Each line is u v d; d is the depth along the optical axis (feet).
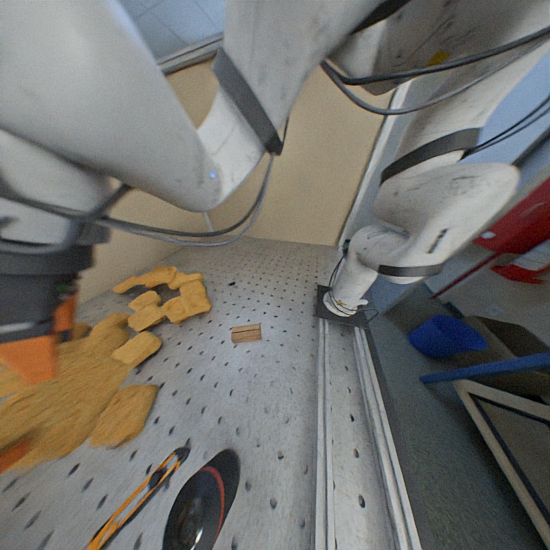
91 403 0.509
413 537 0.559
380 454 0.736
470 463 2.199
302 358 1.219
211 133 0.431
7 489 0.719
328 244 3.098
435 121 0.505
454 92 0.393
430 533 0.609
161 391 1.053
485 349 2.918
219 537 0.612
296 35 0.243
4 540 0.612
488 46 0.365
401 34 0.426
